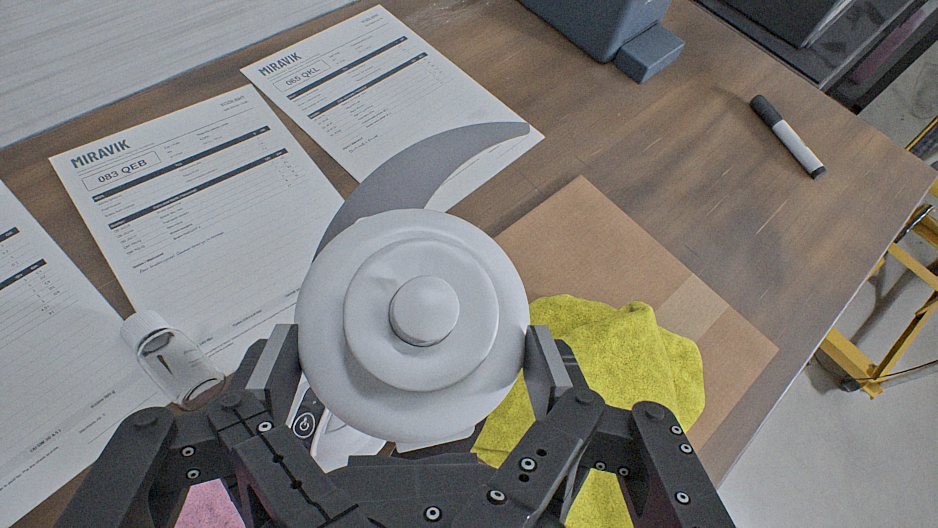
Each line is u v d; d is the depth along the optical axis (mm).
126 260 468
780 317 538
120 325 441
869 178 658
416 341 151
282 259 490
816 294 559
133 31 521
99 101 547
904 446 1468
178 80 579
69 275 455
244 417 131
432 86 627
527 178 580
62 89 513
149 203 498
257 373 148
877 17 939
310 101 589
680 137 646
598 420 139
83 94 530
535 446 121
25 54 470
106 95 547
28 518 369
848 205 630
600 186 590
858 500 1375
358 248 181
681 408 459
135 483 111
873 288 1726
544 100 644
